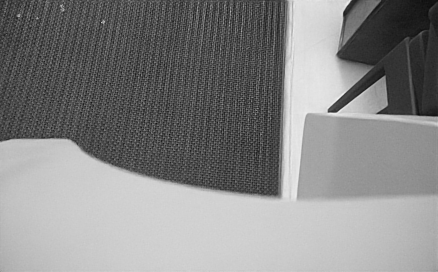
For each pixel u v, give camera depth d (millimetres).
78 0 260
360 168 86
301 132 252
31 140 73
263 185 236
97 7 261
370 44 247
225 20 269
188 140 239
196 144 239
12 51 244
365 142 84
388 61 183
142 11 264
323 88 264
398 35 233
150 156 233
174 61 255
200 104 247
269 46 267
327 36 278
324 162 99
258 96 254
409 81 164
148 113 241
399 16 217
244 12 273
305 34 276
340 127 90
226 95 252
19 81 238
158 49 256
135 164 230
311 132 110
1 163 51
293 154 246
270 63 263
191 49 260
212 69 256
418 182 72
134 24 260
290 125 253
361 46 252
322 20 282
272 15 275
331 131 94
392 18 220
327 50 274
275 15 276
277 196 235
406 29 226
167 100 245
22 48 245
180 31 263
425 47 158
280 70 262
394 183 78
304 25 278
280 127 249
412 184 74
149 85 248
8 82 238
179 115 243
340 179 92
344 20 280
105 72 247
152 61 253
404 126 74
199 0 272
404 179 75
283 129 251
